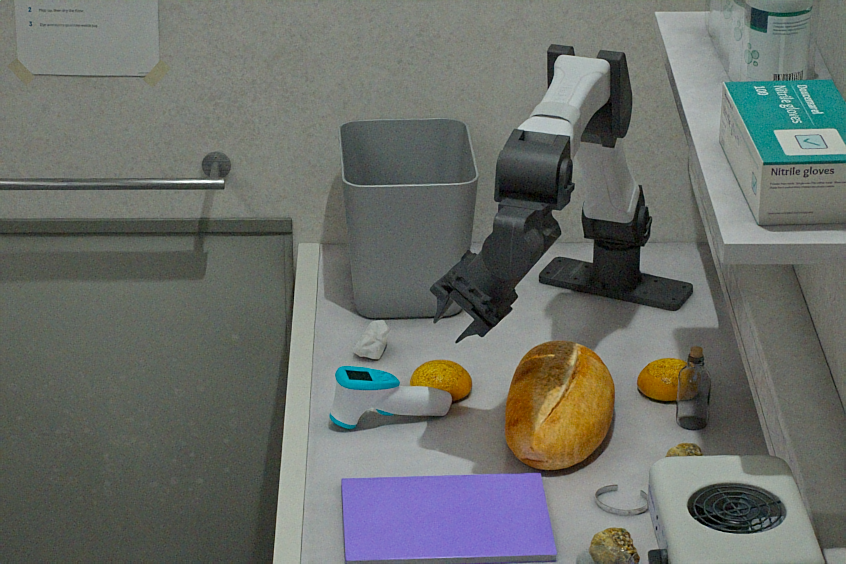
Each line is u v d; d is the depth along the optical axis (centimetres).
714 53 255.2
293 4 307.2
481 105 313.9
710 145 232.2
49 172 318.0
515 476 265.1
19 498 341.2
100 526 343.5
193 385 332.8
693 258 318.4
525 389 271.4
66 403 334.1
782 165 212.5
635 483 265.7
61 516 342.7
